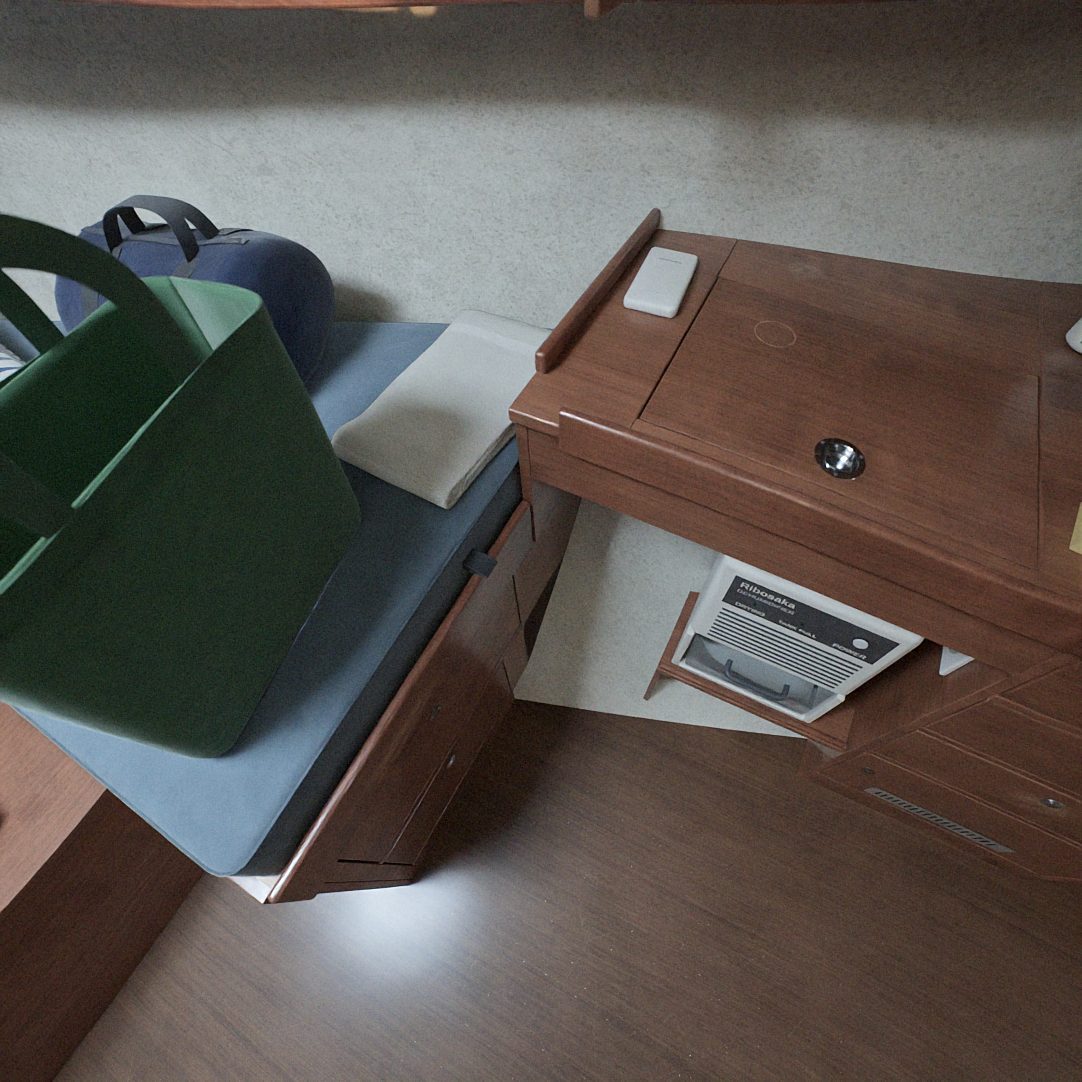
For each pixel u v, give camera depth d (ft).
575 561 3.620
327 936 3.203
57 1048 2.824
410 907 3.286
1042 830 2.542
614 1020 2.926
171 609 1.319
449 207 2.641
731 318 2.179
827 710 2.801
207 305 1.496
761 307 2.216
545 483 2.506
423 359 2.564
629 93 2.177
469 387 2.452
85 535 1.030
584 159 2.402
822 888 3.223
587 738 3.819
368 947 3.168
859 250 2.401
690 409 1.914
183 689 1.426
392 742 2.058
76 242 0.879
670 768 3.682
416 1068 2.843
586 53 2.086
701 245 2.480
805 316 2.181
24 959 2.398
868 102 2.015
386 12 2.064
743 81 2.061
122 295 0.980
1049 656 1.614
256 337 1.343
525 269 2.802
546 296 2.876
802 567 1.902
